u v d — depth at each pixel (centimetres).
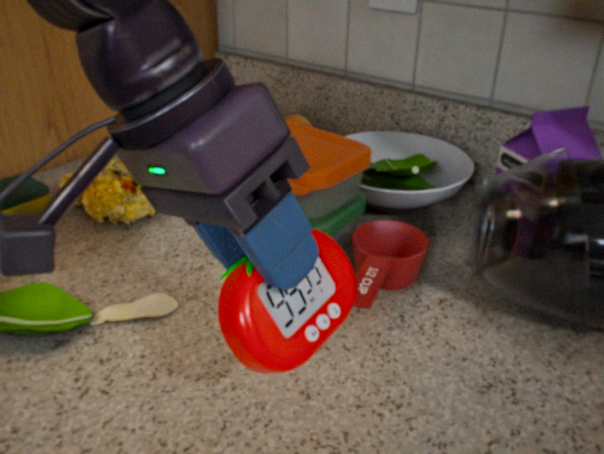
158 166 30.1
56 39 75.0
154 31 27.5
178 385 45.1
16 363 47.0
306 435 41.2
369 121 83.9
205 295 55.2
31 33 72.2
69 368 46.6
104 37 26.5
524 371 47.0
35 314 51.9
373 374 46.5
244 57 94.1
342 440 40.8
